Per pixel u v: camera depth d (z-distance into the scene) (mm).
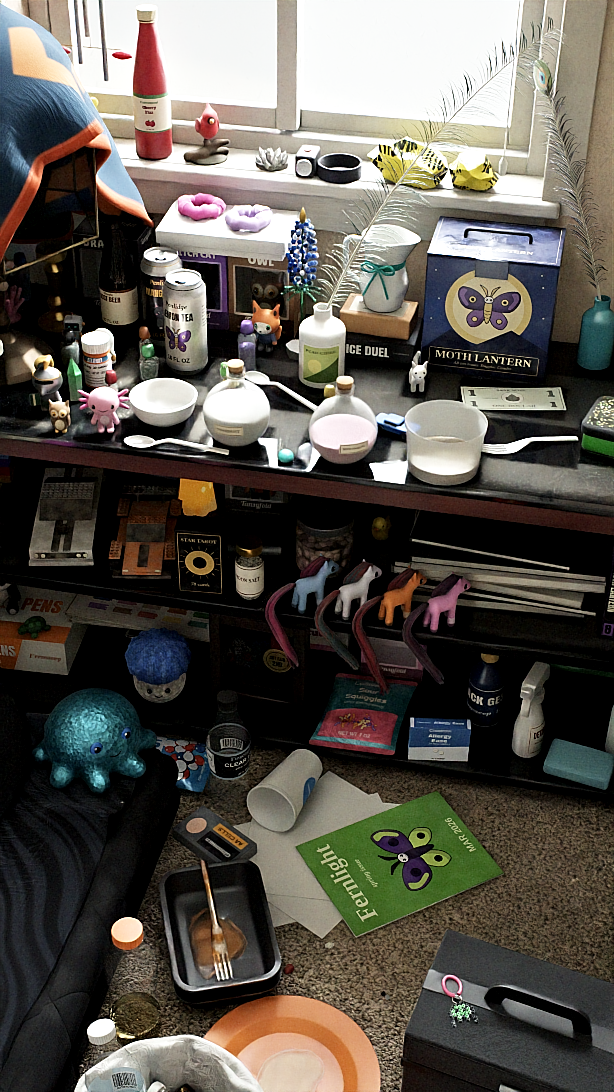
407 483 2024
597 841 2339
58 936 2015
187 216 2304
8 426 2135
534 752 2413
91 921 2045
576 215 2240
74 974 1974
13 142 1910
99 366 2198
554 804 2403
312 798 2404
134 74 2282
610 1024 1842
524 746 2402
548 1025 1838
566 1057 1803
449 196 2252
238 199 2348
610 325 2235
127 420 2152
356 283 2405
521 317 2193
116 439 2109
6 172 1907
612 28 2080
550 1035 1828
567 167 2140
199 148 2343
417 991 2104
